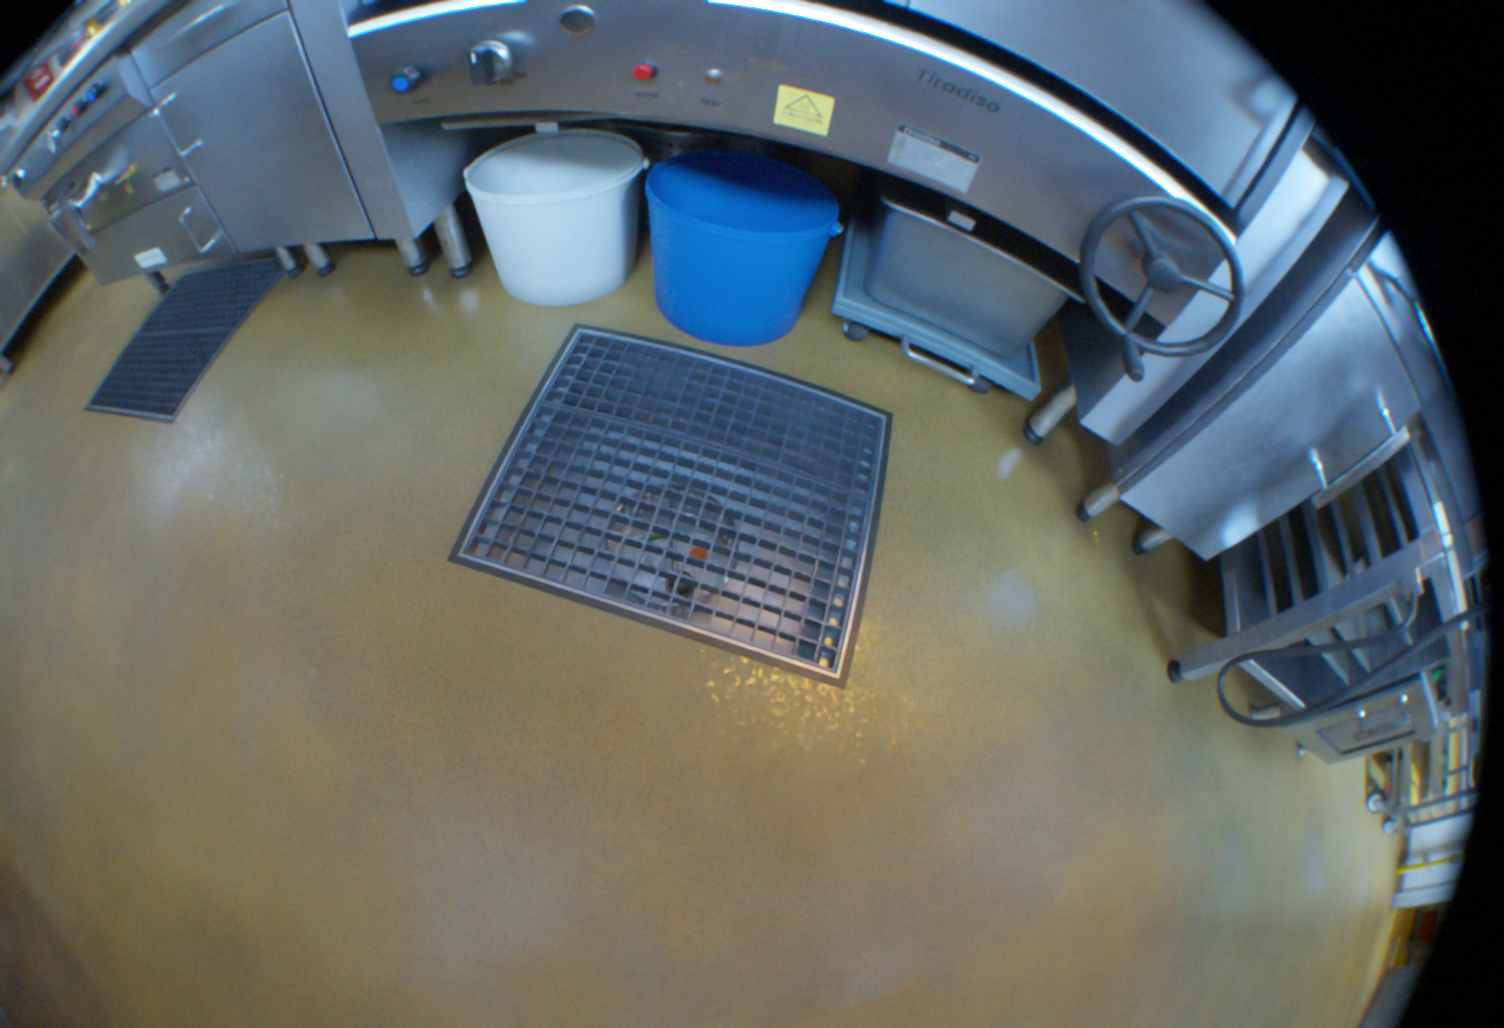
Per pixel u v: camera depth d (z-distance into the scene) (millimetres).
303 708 677
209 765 652
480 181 700
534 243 709
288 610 714
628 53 333
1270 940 495
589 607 712
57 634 708
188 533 755
